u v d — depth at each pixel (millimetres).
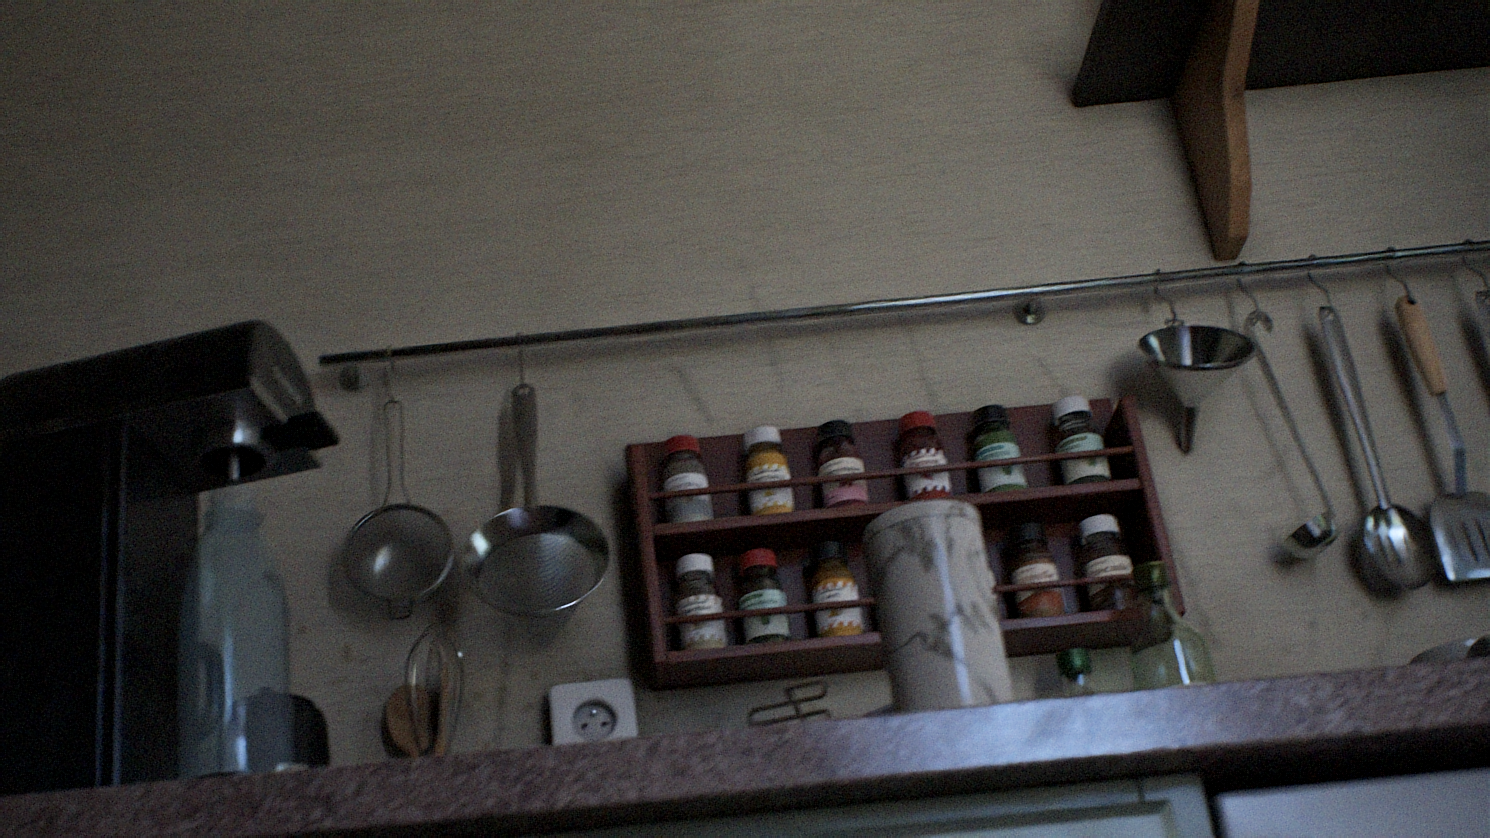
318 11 2062
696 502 1714
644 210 1924
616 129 1971
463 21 2045
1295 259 1803
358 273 1911
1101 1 2008
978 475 1734
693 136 1961
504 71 2012
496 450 1814
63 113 2021
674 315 1868
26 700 1223
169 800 995
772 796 992
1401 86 1938
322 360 1814
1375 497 1740
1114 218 1888
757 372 1835
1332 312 1777
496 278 1899
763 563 1688
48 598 1250
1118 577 1641
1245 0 1740
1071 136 1934
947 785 1000
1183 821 1001
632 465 1714
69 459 1292
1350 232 1866
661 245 1905
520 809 983
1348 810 994
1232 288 1845
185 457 1356
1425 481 1744
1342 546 1721
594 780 987
